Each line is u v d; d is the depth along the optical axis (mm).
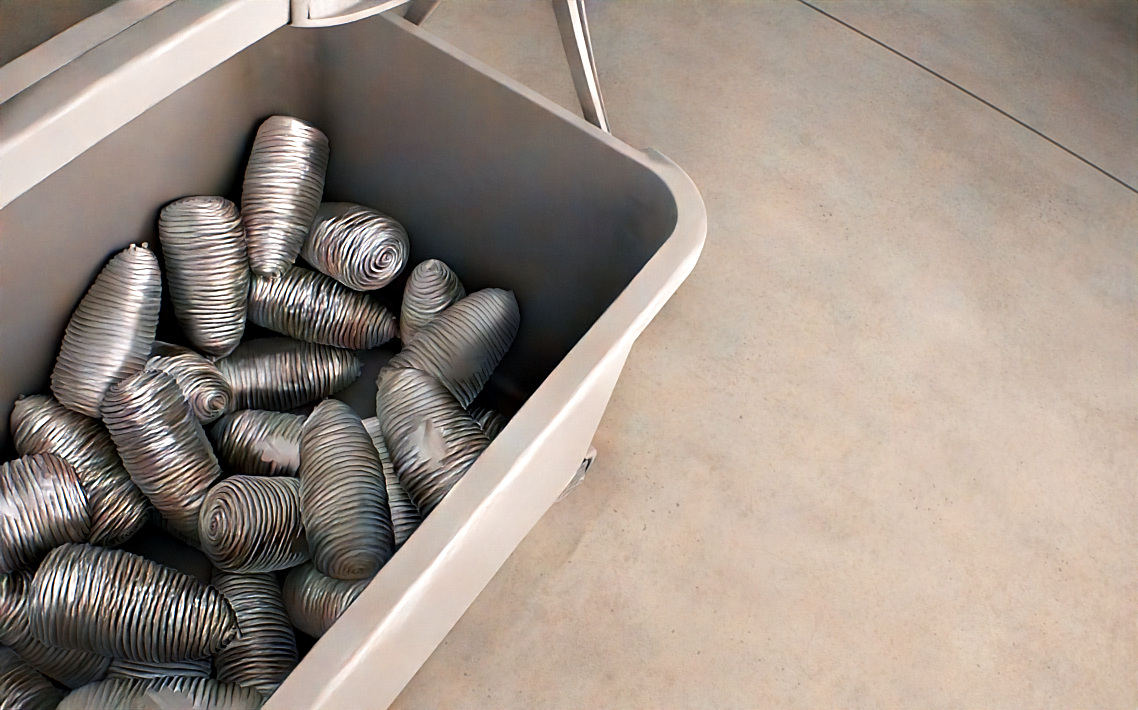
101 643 420
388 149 567
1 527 429
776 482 754
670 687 647
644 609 677
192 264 527
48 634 413
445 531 342
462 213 566
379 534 464
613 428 758
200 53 290
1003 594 727
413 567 332
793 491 752
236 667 468
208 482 495
